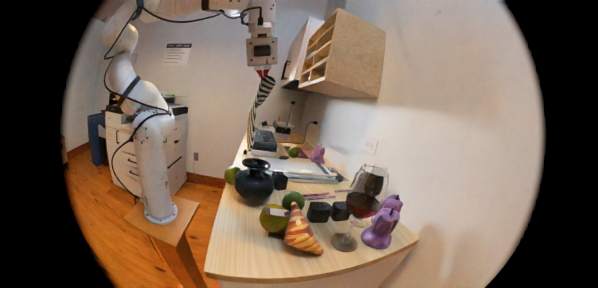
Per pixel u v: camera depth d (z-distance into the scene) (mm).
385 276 380
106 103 1069
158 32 1211
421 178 442
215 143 1794
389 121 647
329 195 634
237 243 293
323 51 772
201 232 1074
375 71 701
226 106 1745
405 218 458
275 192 577
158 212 281
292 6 1649
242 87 1749
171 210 331
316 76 872
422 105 478
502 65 135
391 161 602
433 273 239
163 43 1293
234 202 449
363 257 307
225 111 1753
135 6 106
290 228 311
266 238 337
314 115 1597
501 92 162
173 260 306
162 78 1415
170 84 1473
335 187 721
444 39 346
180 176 1494
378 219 353
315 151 1017
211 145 1785
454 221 267
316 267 270
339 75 660
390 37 646
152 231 234
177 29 1310
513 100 119
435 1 323
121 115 809
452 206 294
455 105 339
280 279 228
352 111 955
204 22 1410
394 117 620
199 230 1087
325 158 1185
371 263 298
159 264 518
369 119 788
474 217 204
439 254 262
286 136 1507
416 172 469
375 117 744
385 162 635
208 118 1712
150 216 269
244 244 297
